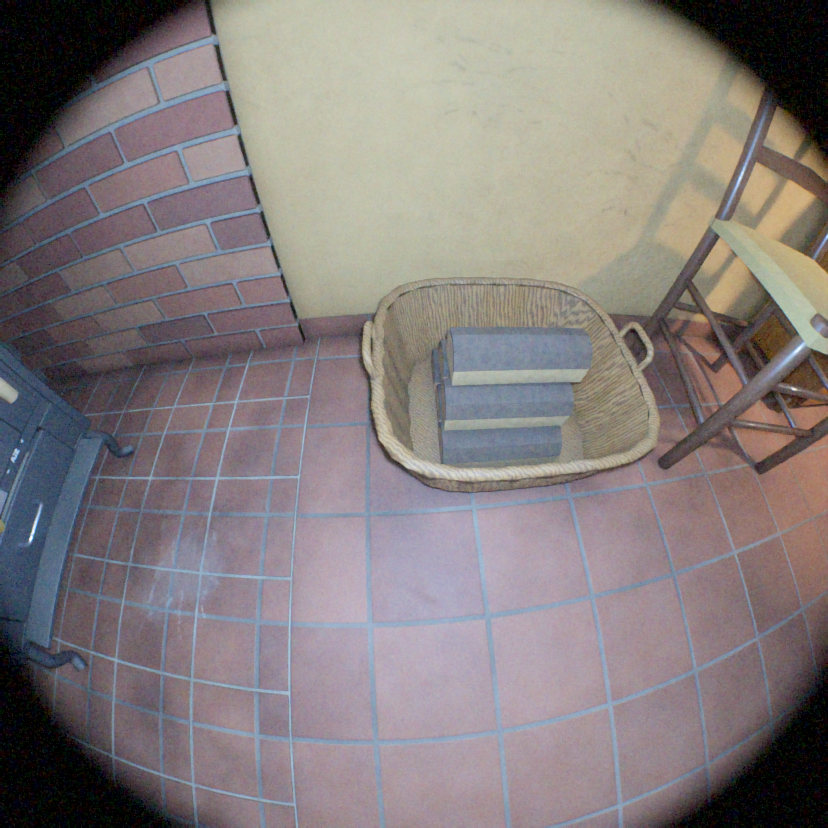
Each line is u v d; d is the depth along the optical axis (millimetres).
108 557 491
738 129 351
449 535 565
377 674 434
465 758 359
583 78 343
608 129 413
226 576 503
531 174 501
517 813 301
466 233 610
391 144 449
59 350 659
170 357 772
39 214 352
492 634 471
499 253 653
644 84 332
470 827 291
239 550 530
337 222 567
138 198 411
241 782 309
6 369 302
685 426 694
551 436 584
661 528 559
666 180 479
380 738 377
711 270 661
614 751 344
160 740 323
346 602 497
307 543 550
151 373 764
